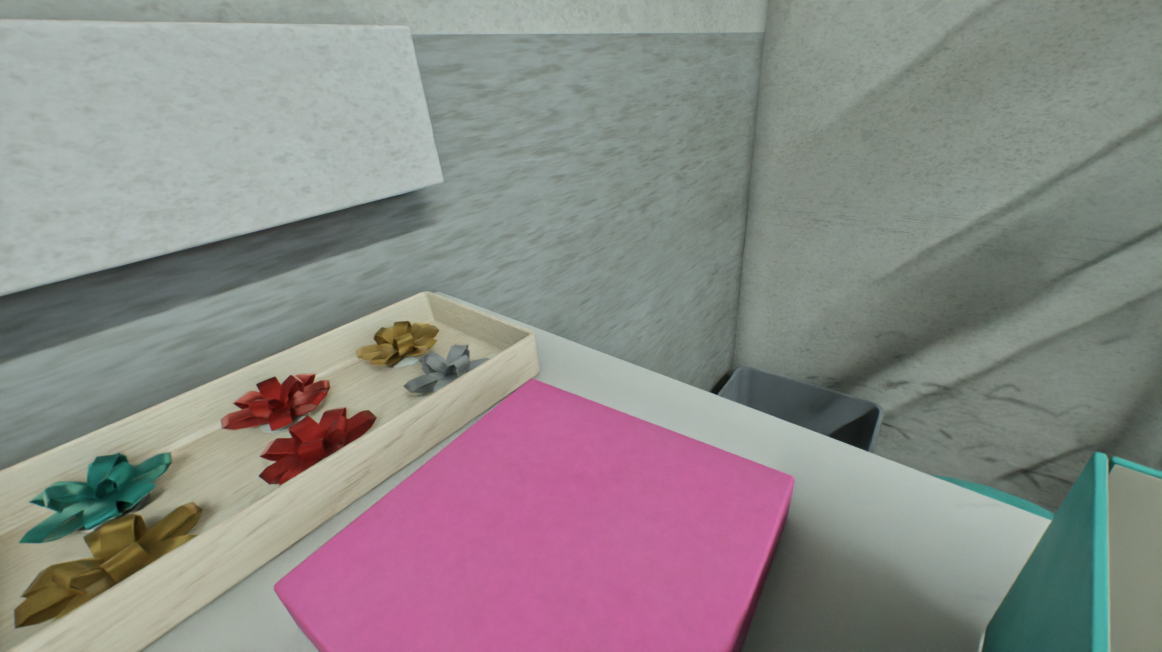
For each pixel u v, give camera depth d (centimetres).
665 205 69.7
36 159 19.3
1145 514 10.5
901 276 82.6
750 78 80.9
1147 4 54.7
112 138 20.7
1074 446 76.8
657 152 64.3
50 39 18.8
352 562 15.6
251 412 24.7
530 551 15.5
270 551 18.4
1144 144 59.1
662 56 59.6
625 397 26.1
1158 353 66.1
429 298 34.2
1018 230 70.1
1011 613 12.2
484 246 45.1
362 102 28.3
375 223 36.3
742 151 86.2
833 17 73.7
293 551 19.0
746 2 72.9
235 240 29.6
